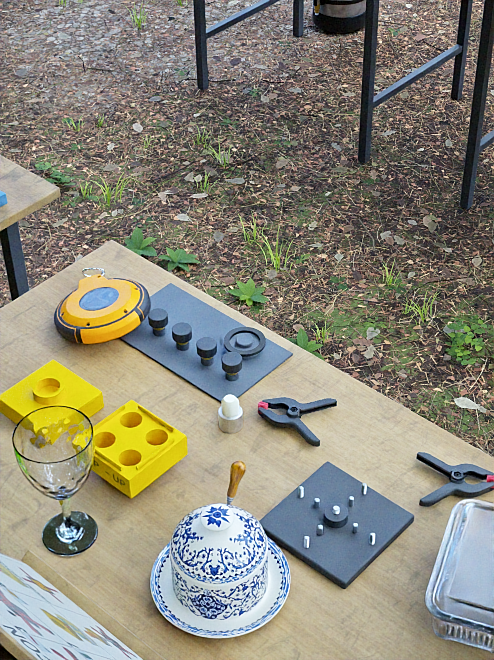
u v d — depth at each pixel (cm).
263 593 127.6
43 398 147.9
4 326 164.4
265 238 295.4
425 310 279.9
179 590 126.0
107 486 142.0
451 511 138.2
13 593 110.5
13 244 198.8
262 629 126.4
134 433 141.6
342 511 135.3
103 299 160.8
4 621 97.0
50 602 118.4
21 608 106.4
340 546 133.1
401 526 135.1
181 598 126.6
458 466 141.4
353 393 153.2
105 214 314.6
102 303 160.0
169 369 156.9
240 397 153.0
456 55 347.8
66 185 325.4
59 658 97.2
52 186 190.1
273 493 140.7
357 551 132.5
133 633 123.7
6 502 140.3
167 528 137.0
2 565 120.6
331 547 133.0
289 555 133.7
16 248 199.7
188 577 122.9
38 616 107.9
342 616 127.5
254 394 153.4
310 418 150.0
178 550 123.6
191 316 164.7
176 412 151.2
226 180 326.0
